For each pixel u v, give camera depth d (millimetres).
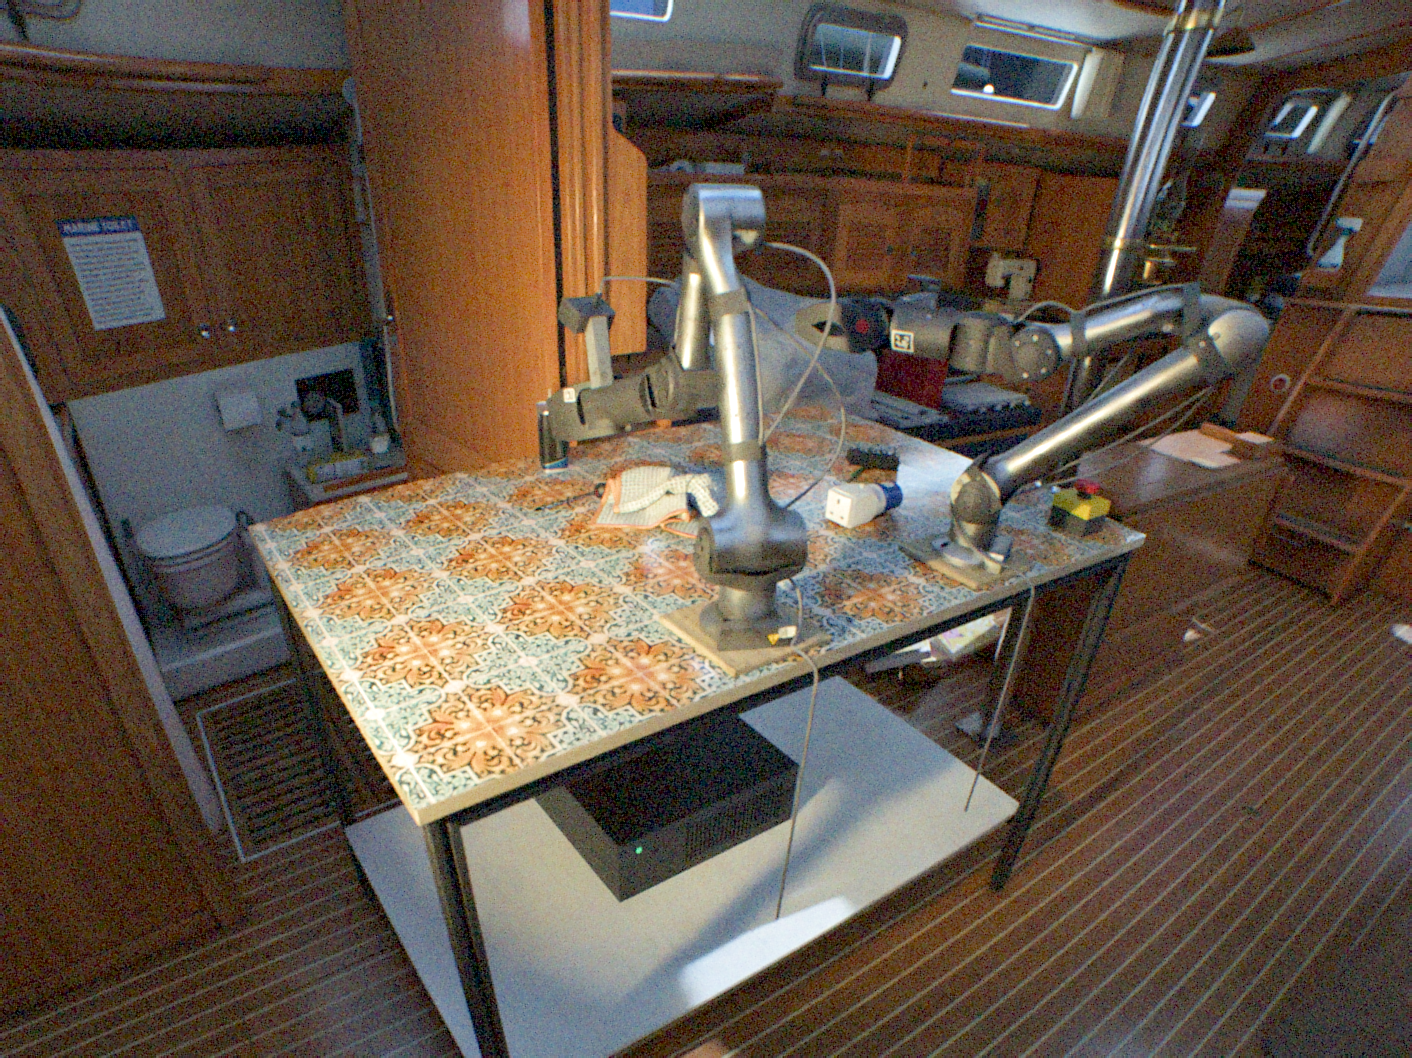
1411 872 1815
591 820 1440
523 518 1201
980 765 1235
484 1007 953
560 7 1068
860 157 3103
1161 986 1575
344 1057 1466
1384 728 2313
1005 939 1685
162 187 1889
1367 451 2879
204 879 1603
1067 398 1621
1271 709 2381
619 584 1031
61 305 1909
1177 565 2014
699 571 864
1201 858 1863
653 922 1437
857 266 3159
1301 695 2453
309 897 1769
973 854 1882
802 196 2818
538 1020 1281
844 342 992
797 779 1734
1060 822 1966
